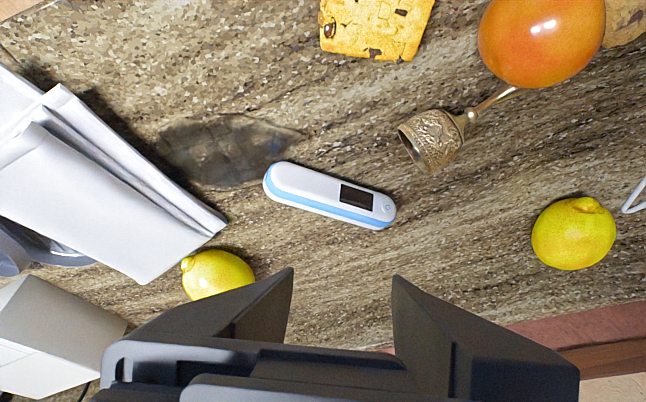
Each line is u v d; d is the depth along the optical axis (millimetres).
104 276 465
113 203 303
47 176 270
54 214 297
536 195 393
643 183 379
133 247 355
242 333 84
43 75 278
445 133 279
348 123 319
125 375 67
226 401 52
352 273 483
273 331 115
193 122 312
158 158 336
